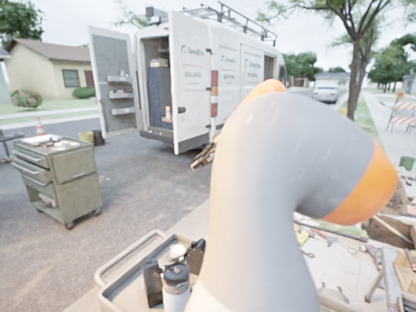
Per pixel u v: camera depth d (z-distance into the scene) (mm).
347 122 248
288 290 200
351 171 230
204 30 3551
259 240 208
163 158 4872
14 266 2028
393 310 1139
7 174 3948
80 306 1682
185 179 3860
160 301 822
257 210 215
